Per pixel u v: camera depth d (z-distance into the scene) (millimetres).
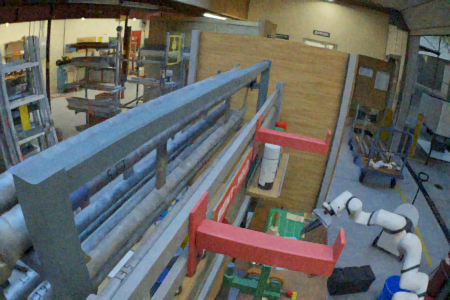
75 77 8217
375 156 4513
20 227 238
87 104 4413
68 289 233
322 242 1548
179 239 422
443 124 4795
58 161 234
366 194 3876
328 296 2127
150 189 803
